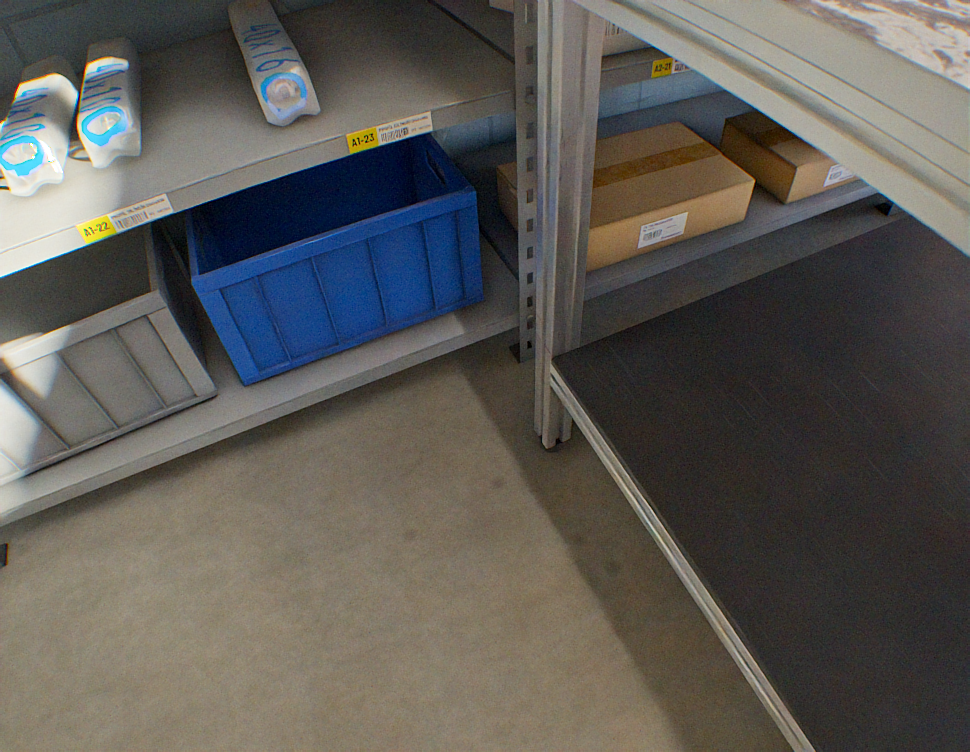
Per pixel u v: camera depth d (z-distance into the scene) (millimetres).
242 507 905
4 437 749
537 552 849
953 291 832
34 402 740
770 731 673
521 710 709
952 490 622
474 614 793
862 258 885
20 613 789
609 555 841
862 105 253
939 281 847
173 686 728
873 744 467
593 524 873
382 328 947
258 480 937
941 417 687
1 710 699
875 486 633
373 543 865
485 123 1292
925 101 216
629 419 709
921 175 245
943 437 669
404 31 845
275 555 853
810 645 528
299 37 859
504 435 980
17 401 725
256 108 703
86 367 748
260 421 891
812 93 286
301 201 1043
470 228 879
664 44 363
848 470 649
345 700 720
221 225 1003
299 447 976
